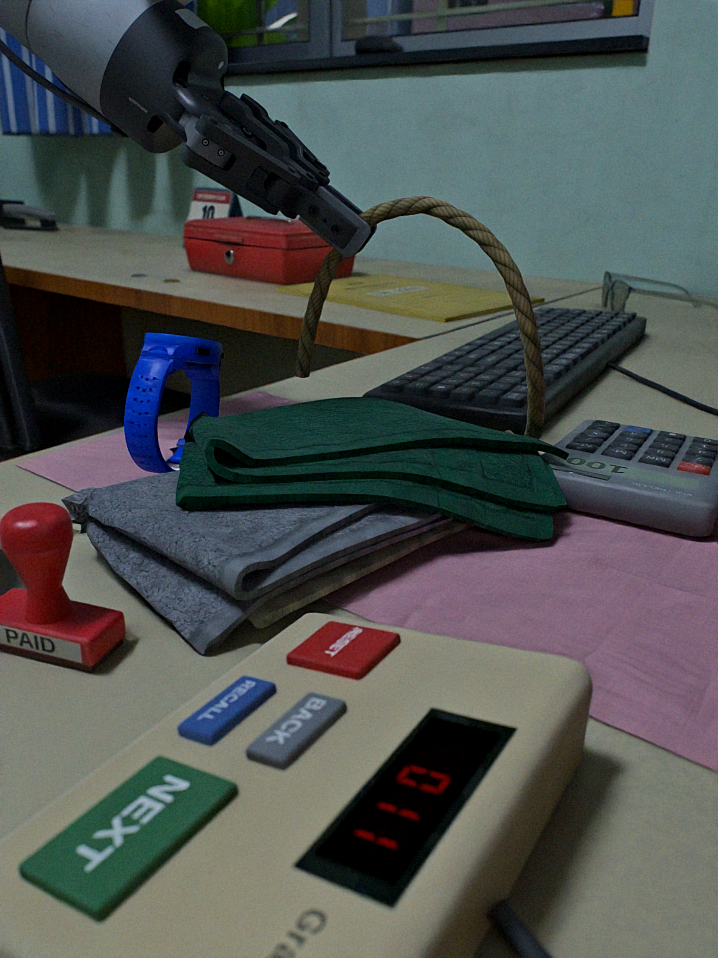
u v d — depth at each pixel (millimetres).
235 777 201
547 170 1278
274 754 203
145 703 271
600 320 834
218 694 236
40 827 193
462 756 195
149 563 331
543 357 668
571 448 467
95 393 1653
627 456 453
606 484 409
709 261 1169
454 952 165
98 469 467
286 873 167
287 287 1115
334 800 187
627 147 1193
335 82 1475
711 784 241
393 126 1428
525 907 200
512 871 194
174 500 358
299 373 485
